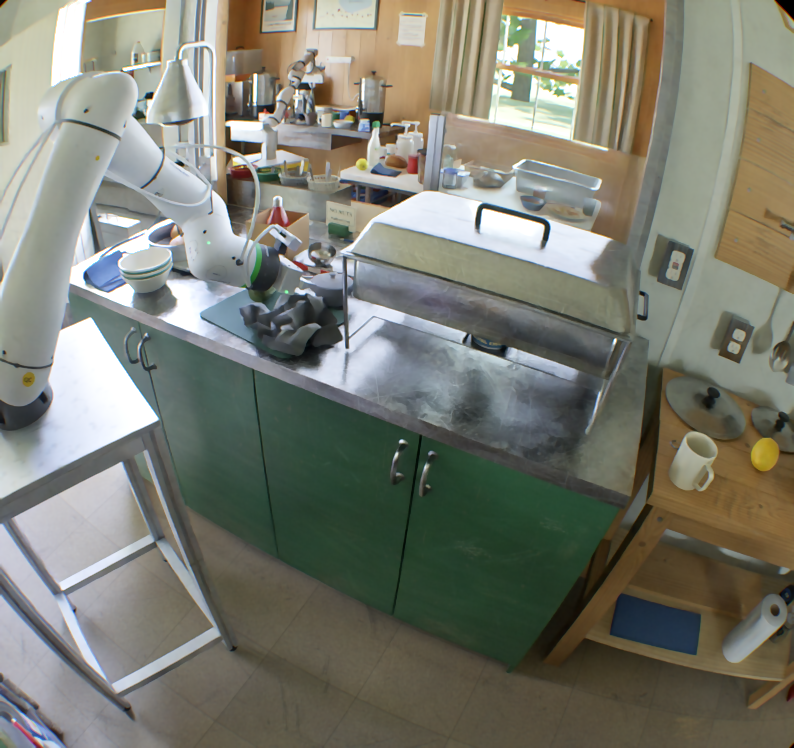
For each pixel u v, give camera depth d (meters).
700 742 1.086
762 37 0.662
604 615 1.316
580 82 2.880
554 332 0.873
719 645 1.181
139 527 1.732
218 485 1.510
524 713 1.287
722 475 0.945
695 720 1.171
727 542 0.922
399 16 3.204
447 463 1.012
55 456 0.742
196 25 1.302
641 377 1.112
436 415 0.959
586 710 1.279
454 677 1.394
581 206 2.788
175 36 1.370
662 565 1.434
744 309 1.091
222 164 1.733
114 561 1.449
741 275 1.053
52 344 0.641
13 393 0.601
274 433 1.224
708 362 1.215
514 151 3.463
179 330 1.151
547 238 0.945
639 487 1.403
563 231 1.006
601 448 0.912
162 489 0.920
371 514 1.217
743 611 1.251
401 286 0.970
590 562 1.541
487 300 0.903
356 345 1.125
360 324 1.196
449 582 1.229
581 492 0.863
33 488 0.694
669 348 1.252
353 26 3.387
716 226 1.030
